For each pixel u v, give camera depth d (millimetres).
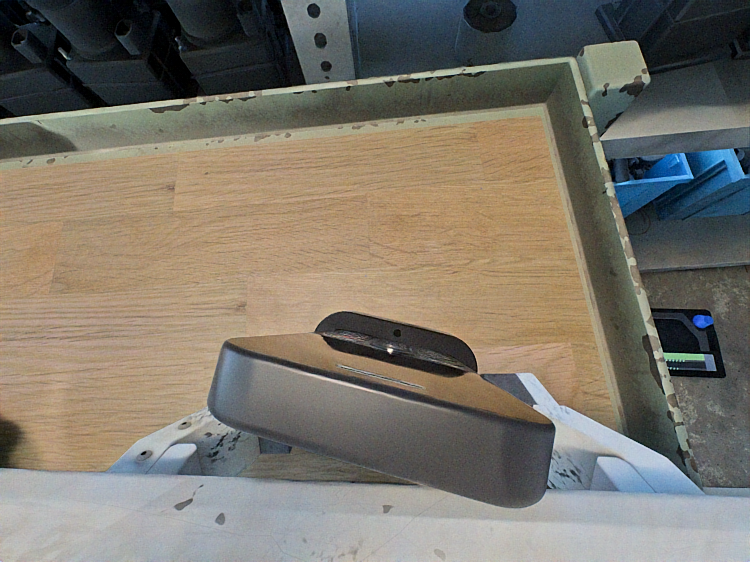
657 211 934
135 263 192
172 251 192
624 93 167
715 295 988
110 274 191
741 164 777
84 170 212
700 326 803
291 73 391
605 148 356
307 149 205
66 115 188
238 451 78
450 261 179
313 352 61
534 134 196
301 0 193
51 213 205
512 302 171
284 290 181
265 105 190
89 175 211
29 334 185
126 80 339
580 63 173
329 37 216
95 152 216
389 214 189
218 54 318
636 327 142
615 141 345
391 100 192
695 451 885
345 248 185
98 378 175
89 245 197
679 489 52
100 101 386
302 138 208
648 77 162
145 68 324
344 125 208
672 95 351
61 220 203
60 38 345
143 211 201
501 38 334
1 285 194
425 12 402
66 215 204
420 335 148
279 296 181
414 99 192
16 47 311
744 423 895
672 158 750
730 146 367
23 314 188
